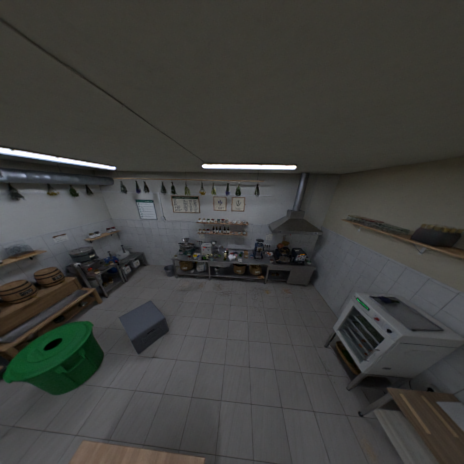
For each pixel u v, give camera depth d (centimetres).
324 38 29.5
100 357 179.7
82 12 26.0
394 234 154.4
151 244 379.5
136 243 381.7
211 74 39.5
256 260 322.3
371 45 30.6
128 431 131.4
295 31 28.3
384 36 28.8
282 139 89.5
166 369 176.6
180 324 234.9
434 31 27.7
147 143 104.3
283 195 296.2
